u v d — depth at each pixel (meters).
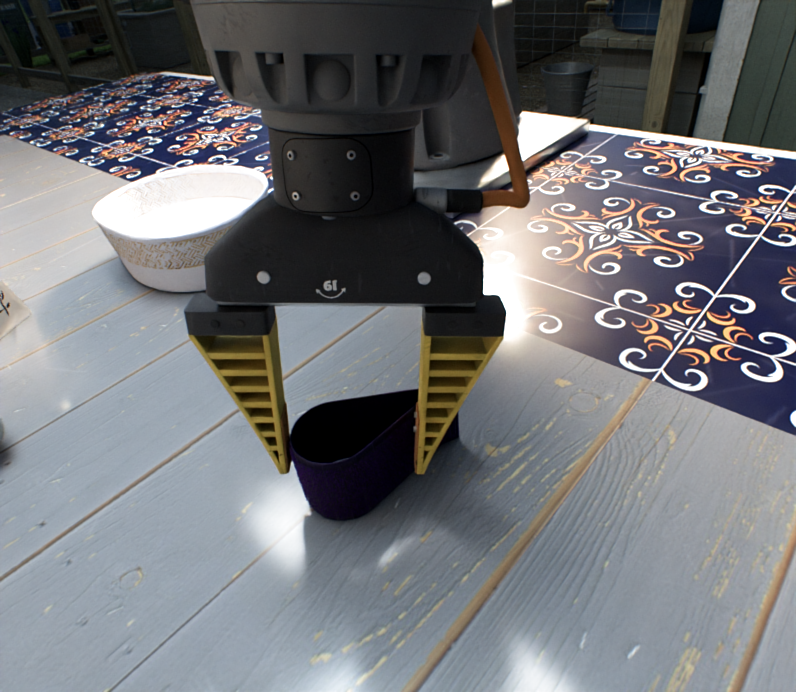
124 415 0.401
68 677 0.259
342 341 0.444
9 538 0.326
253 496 0.332
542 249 0.526
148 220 0.625
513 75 0.759
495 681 0.239
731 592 0.258
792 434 0.327
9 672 0.264
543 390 0.377
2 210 0.768
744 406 0.348
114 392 0.423
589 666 0.240
